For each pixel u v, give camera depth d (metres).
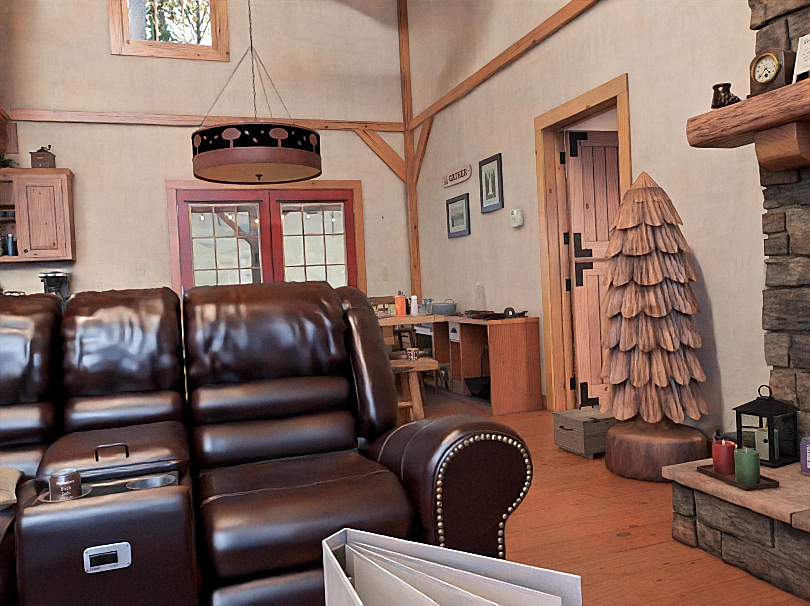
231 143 4.245
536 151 4.798
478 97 5.681
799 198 2.419
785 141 2.283
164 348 2.110
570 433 3.636
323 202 6.998
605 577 2.163
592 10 4.116
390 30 7.223
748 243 3.099
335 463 2.021
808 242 2.375
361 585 0.659
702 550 2.332
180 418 2.100
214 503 1.660
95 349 2.044
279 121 6.793
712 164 3.277
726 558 2.211
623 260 3.193
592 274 4.814
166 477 1.605
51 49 6.143
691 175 3.413
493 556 1.735
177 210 6.507
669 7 3.493
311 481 1.808
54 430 1.993
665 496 2.905
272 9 6.804
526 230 5.038
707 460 2.499
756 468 2.176
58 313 2.129
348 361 2.375
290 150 4.346
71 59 6.198
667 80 3.537
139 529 1.457
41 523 1.398
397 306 4.703
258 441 2.122
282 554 1.592
